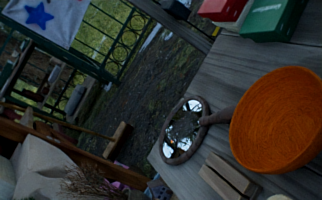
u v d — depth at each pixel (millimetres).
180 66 2470
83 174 1029
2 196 1154
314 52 415
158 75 2728
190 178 505
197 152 520
